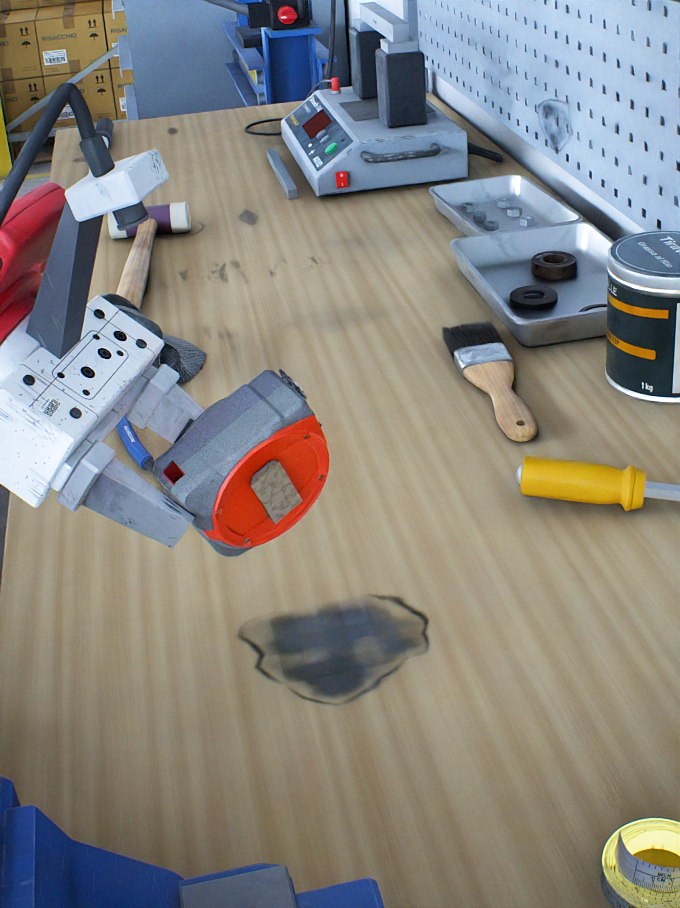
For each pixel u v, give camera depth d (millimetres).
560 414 1007
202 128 1969
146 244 1373
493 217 1482
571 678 700
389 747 652
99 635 751
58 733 666
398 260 1359
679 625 742
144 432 1003
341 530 858
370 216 1508
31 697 695
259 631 752
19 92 4861
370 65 1753
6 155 4781
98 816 606
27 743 658
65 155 1854
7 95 4851
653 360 1002
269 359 1129
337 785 626
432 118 1650
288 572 811
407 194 1586
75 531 865
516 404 997
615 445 955
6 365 549
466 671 711
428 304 1238
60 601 785
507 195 1553
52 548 844
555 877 562
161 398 609
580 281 1277
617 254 1015
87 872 421
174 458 563
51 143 5302
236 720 676
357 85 1771
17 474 541
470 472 926
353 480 921
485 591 784
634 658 715
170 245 1438
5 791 426
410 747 652
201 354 1139
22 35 4771
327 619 761
